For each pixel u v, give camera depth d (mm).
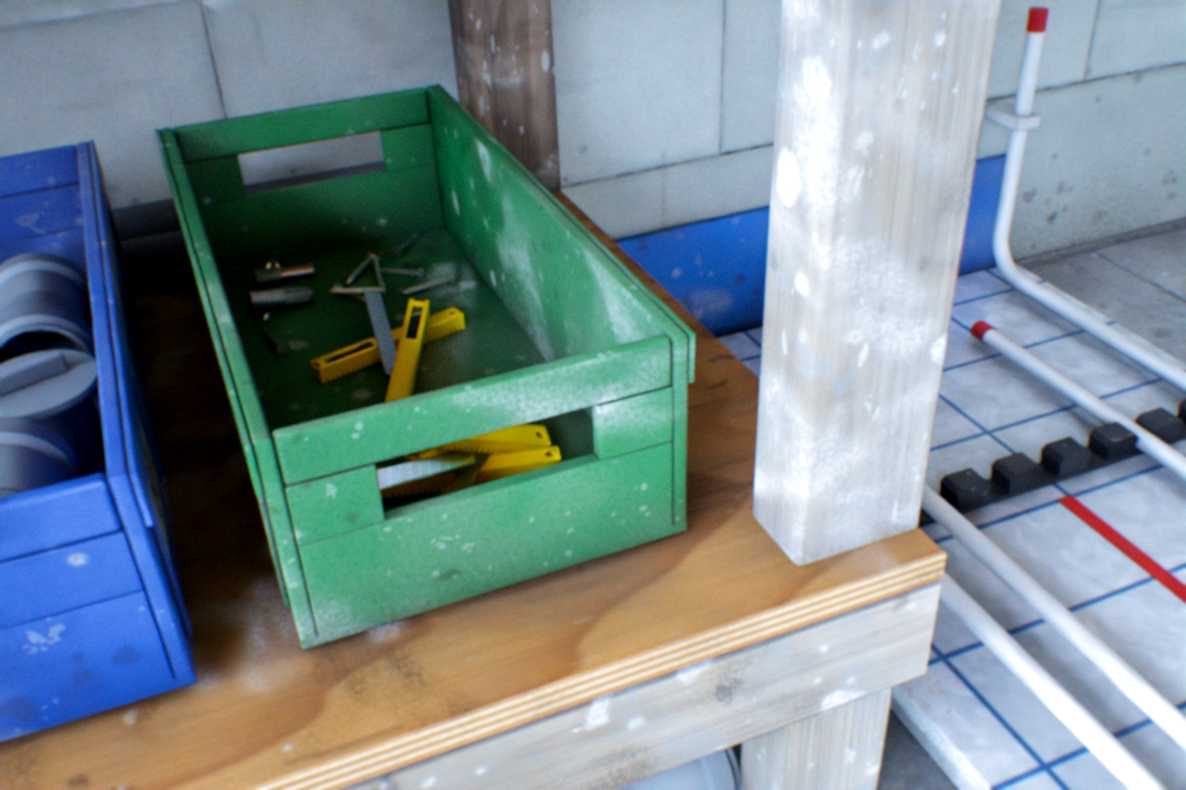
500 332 714
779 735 611
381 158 941
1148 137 1275
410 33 899
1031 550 852
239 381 473
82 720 478
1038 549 853
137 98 845
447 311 719
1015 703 730
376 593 495
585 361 477
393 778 473
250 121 759
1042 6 1126
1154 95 1246
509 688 482
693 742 542
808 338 476
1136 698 686
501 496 495
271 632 517
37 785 450
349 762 458
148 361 729
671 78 1007
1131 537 859
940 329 494
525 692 480
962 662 761
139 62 833
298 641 511
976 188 1199
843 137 423
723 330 1162
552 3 931
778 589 526
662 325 499
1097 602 803
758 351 1112
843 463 514
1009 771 686
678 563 544
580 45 959
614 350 482
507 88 876
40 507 414
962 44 423
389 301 755
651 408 503
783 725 563
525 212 648
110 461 428
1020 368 1065
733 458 613
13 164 716
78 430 592
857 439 510
